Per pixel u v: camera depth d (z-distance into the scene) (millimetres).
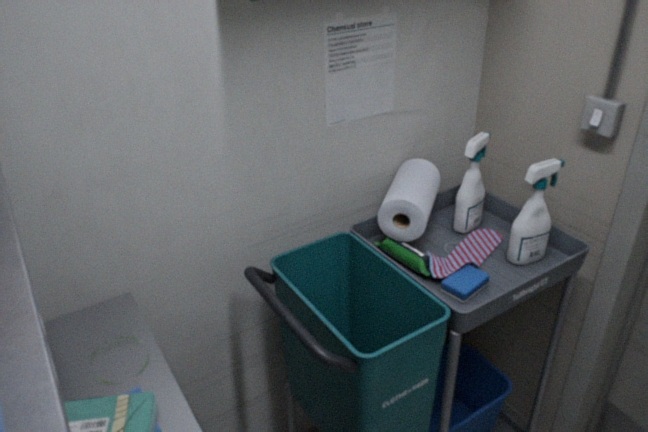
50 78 951
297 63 1209
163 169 1142
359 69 1307
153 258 1221
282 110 1240
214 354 1449
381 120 1418
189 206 1214
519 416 1858
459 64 1486
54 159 1013
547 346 1649
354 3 1223
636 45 1154
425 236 1485
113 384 968
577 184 1386
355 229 1442
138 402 880
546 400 1724
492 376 1722
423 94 1460
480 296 1258
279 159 1294
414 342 1087
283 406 1705
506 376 1679
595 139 1304
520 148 1509
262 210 1331
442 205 1598
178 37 1042
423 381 1180
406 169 1448
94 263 1147
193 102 1115
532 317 1667
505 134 1540
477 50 1501
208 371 1463
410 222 1333
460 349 1813
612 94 1218
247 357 1522
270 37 1147
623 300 1410
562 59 1315
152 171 1130
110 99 1022
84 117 1010
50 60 939
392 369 1088
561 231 1381
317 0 1169
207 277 1326
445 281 1262
